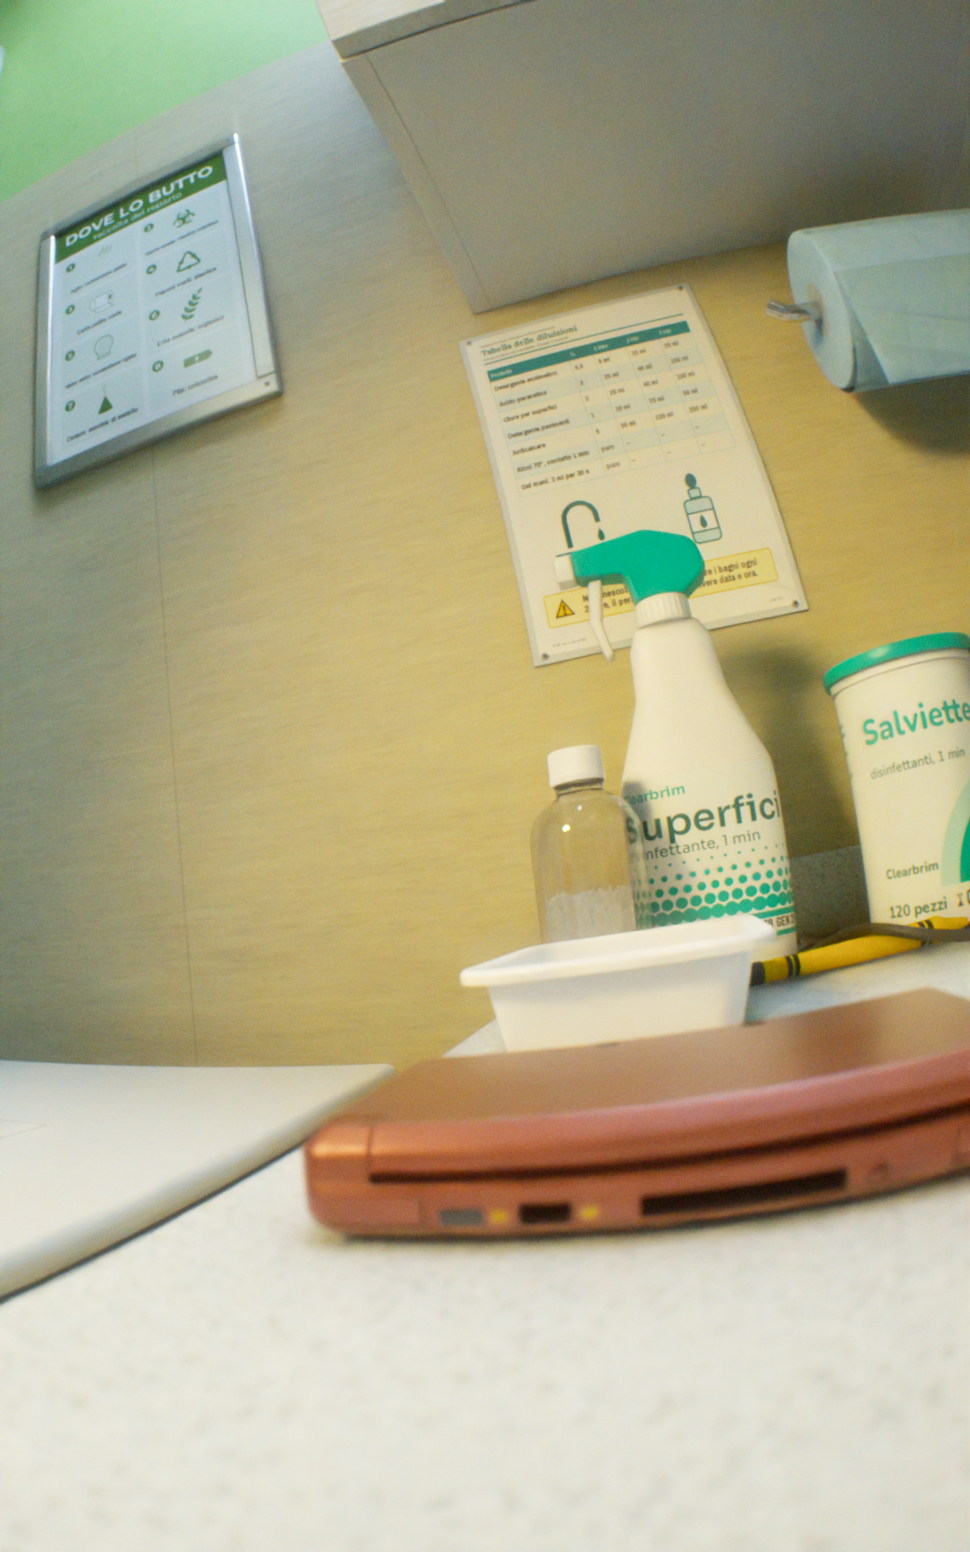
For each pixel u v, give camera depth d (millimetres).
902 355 370
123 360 885
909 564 479
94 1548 51
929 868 349
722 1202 103
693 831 418
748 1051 131
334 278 770
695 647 444
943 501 465
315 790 702
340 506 730
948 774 346
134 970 763
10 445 961
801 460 531
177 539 813
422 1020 626
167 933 751
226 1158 345
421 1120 131
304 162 815
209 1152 349
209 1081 544
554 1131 117
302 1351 91
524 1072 158
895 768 371
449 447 686
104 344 905
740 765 411
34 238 1025
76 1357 93
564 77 421
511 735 627
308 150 816
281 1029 683
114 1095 511
